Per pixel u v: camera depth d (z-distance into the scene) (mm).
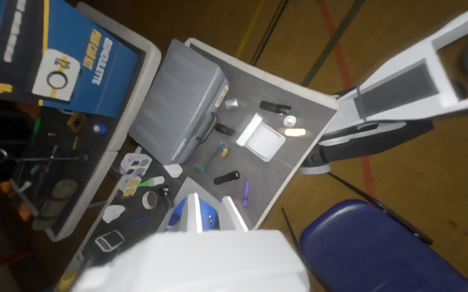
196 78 419
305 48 1112
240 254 73
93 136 739
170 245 64
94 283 56
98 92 601
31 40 426
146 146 477
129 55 630
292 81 1130
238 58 1298
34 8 410
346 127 443
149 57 641
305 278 87
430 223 874
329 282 624
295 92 428
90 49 527
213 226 451
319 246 636
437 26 901
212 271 61
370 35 991
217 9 1387
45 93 489
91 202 1898
